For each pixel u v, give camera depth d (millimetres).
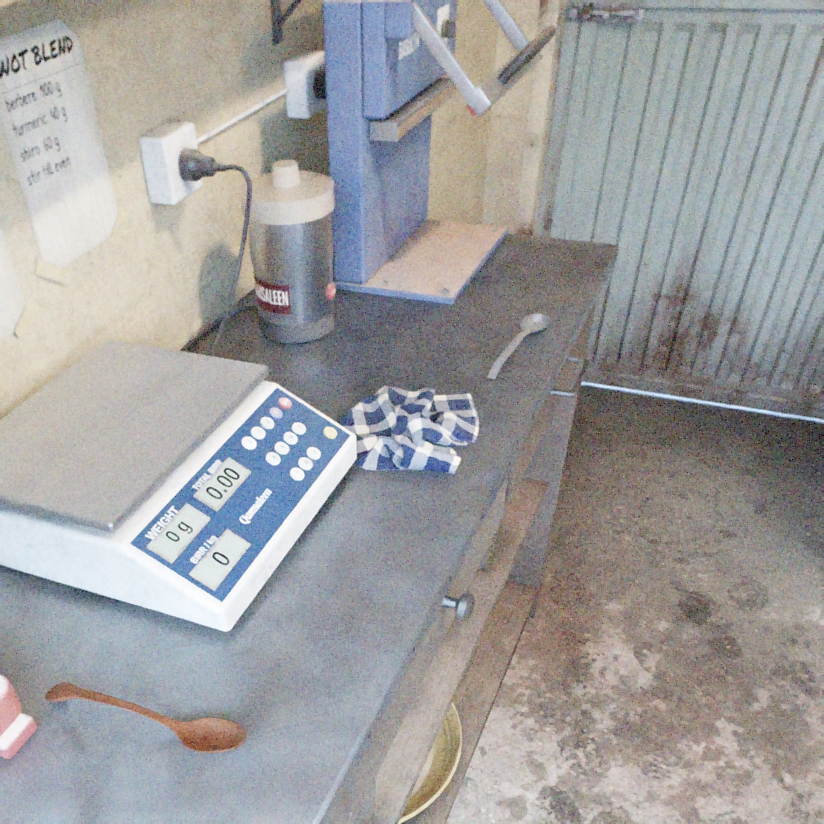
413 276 1279
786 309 2323
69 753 682
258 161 1239
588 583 2040
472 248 1343
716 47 1998
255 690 719
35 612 805
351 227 1209
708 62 2023
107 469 778
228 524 786
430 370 1095
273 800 640
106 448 803
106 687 731
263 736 684
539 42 1050
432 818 1486
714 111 2076
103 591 787
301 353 1148
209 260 1192
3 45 780
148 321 1101
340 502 903
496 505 1048
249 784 651
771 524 2159
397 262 1320
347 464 918
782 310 2329
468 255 1324
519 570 1878
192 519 771
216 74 1090
